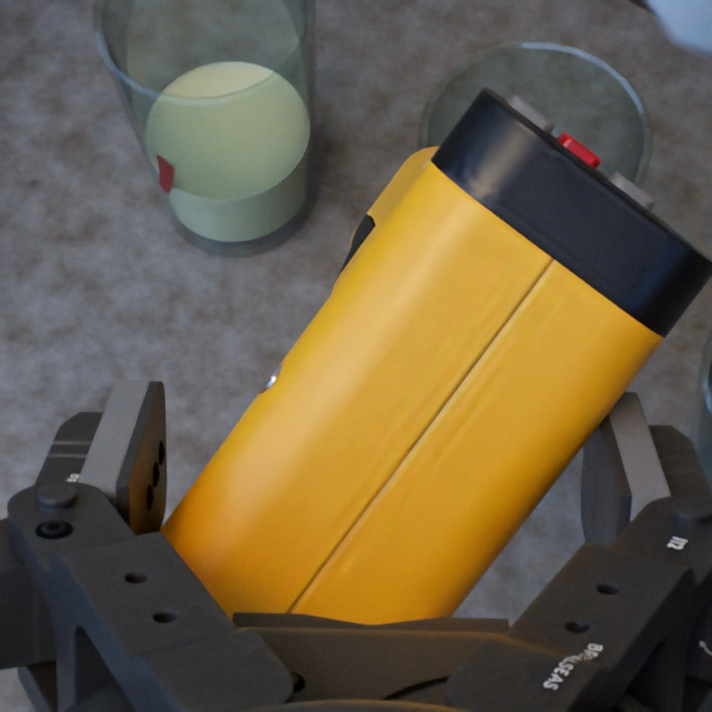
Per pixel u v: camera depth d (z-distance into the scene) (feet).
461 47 2.163
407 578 0.771
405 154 2.097
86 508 0.699
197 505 0.777
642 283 0.761
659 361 1.962
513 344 0.760
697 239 2.030
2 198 2.090
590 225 0.757
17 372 1.986
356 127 2.117
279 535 0.766
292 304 2.012
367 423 0.761
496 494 0.768
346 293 0.771
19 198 2.089
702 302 1.993
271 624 0.632
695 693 0.700
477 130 0.762
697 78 2.129
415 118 2.119
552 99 2.124
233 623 0.588
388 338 0.757
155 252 2.049
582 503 0.854
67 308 2.020
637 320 0.764
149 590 0.608
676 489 0.762
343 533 0.767
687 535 0.688
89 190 2.091
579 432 0.776
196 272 2.035
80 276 2.039
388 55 2.162
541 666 0.552
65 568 0.625
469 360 0.760
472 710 0.529
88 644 0.636
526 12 2.183
